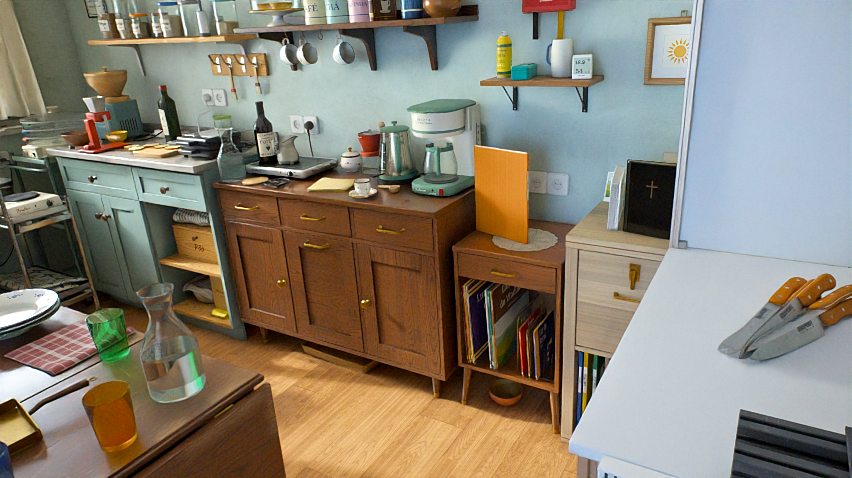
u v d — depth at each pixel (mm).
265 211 2431
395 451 2078
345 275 2314
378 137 2443
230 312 2758
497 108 2237
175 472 1046
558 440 2085
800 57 1272
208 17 2855
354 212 2180
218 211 2619
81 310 3287
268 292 2609
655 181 1696
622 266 1749
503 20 2115
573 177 2173
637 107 1978
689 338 1112
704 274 1363
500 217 2088
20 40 3113
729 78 1348
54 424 1105
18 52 3203
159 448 1037
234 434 1151
